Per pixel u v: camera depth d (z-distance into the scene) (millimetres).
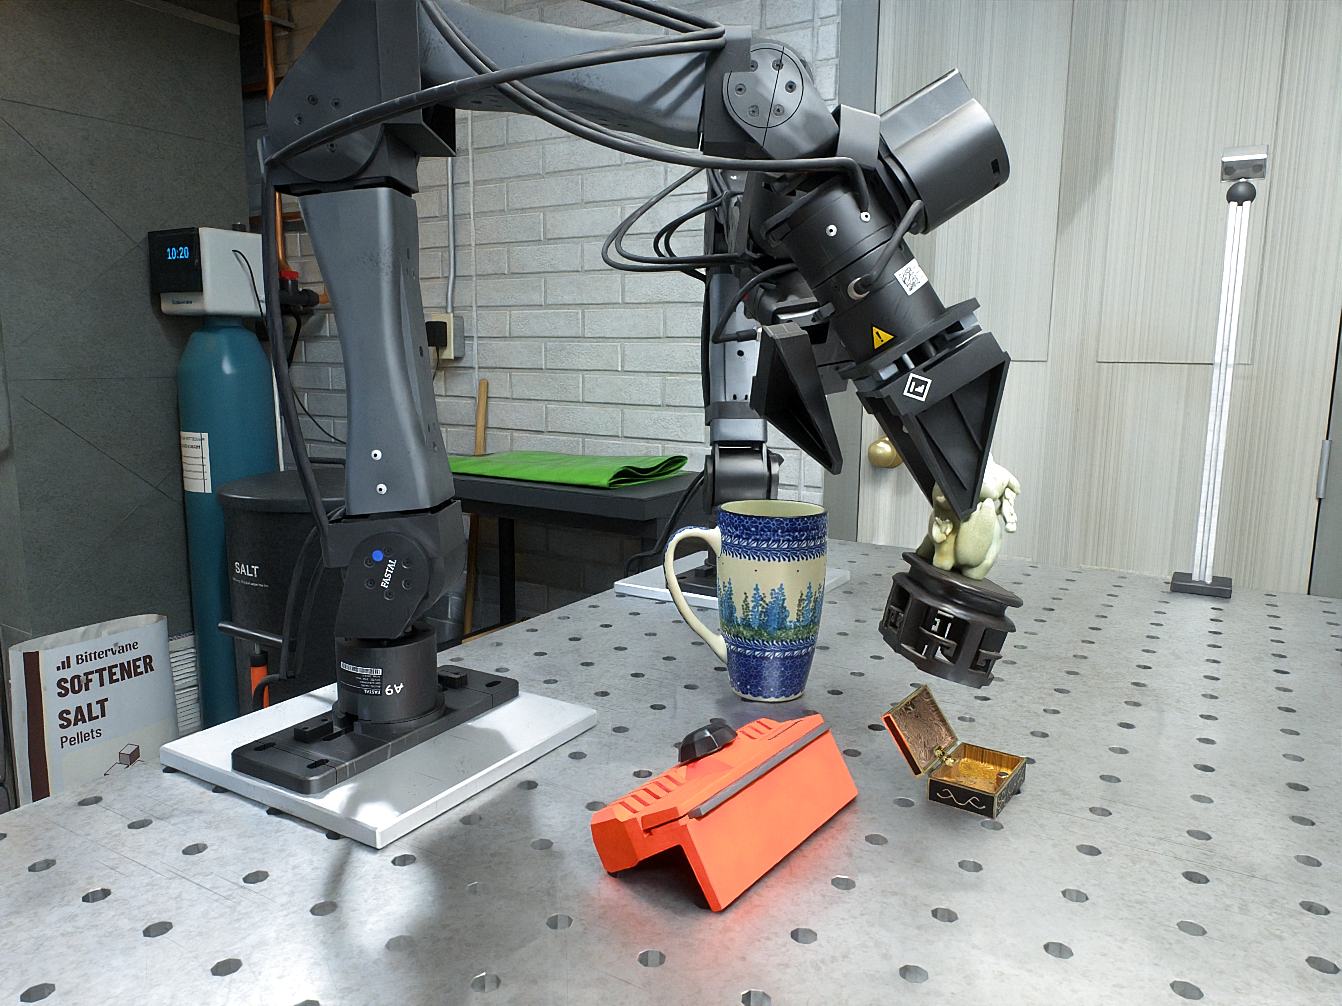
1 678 1580
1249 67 1456
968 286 1722
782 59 524
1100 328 1614
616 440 2201
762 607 691
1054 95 1607
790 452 1966
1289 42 1428
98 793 557
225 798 553
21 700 2073
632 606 978
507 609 2367
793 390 656
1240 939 431
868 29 1764
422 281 2472
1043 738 654
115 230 2313
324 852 495
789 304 650
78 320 2261
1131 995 392
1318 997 392
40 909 443
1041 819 540
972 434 547
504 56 533
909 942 426
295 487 2096
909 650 545
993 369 546
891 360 527
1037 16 1605
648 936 428
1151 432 1595
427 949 416
